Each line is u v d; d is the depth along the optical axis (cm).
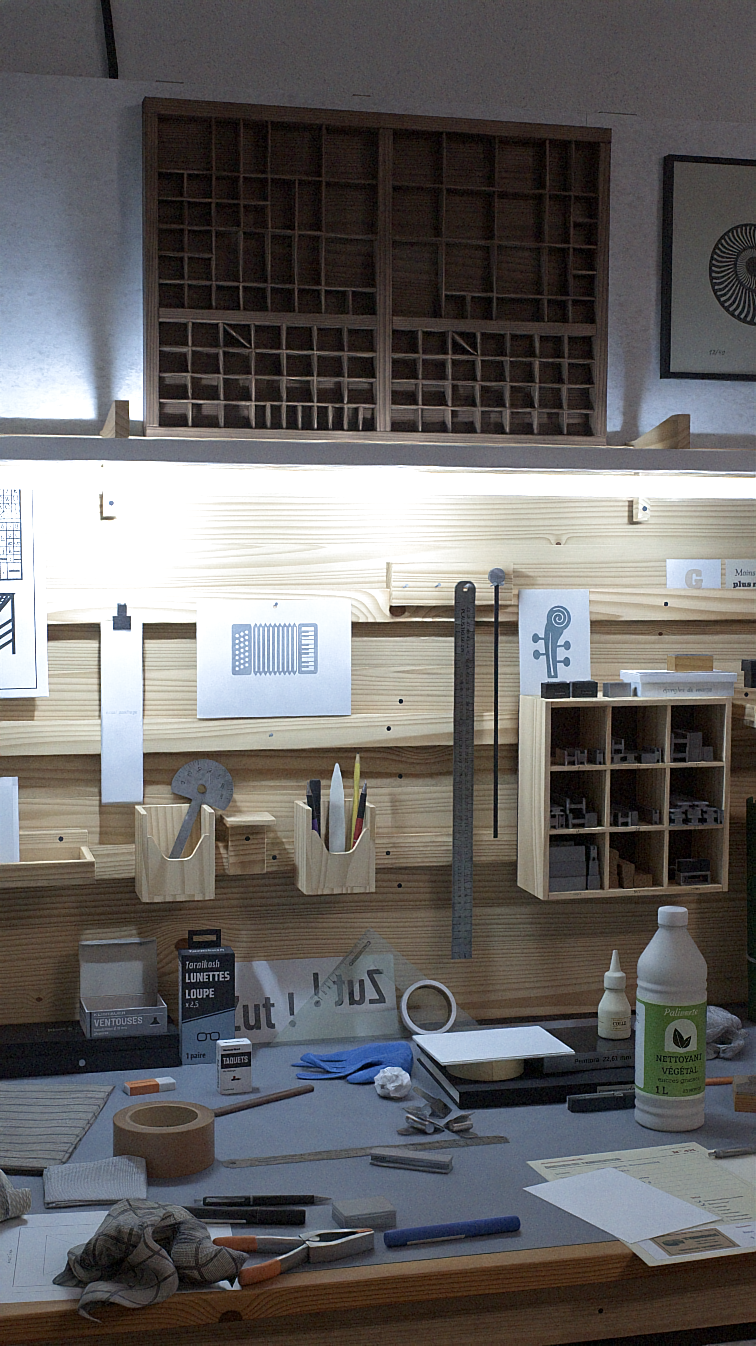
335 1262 169.6
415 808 250.3
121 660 236.5
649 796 251.4
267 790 244.8
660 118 254.2
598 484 236.7
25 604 232.8
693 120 255.5
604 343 250.4
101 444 219.0
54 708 236.6
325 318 240.3
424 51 246.9
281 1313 163.9
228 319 237.0
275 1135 205.6
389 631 247.5
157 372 235.0
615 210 253.6
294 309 239.9
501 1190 188.6
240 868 241.5
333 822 243.9
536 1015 257.2
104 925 240.5
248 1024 243.7
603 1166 196.0
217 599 239.3
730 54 258.3
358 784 244.9
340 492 229.1
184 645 240.4
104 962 237.0
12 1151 197.9
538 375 248.8
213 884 234.3
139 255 237.2
